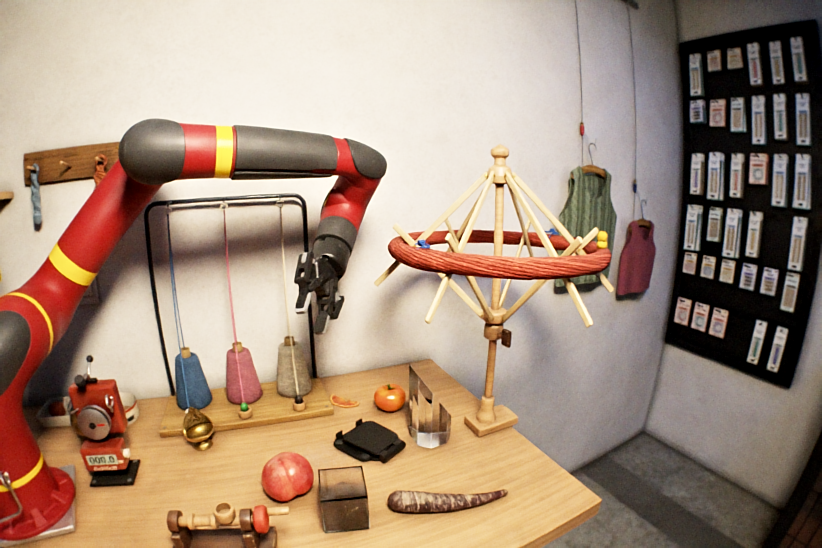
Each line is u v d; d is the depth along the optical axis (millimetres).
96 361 824
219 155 536
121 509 504
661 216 1610
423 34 1008
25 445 415
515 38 1126
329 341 1074
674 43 1489
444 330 1218
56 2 605
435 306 580
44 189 702
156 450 687
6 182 651
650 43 1408
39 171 674
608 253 605
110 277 812
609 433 1778
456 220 1161
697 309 1570
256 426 820
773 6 976
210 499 575
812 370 1042
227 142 539
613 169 1409
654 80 1450
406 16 978
